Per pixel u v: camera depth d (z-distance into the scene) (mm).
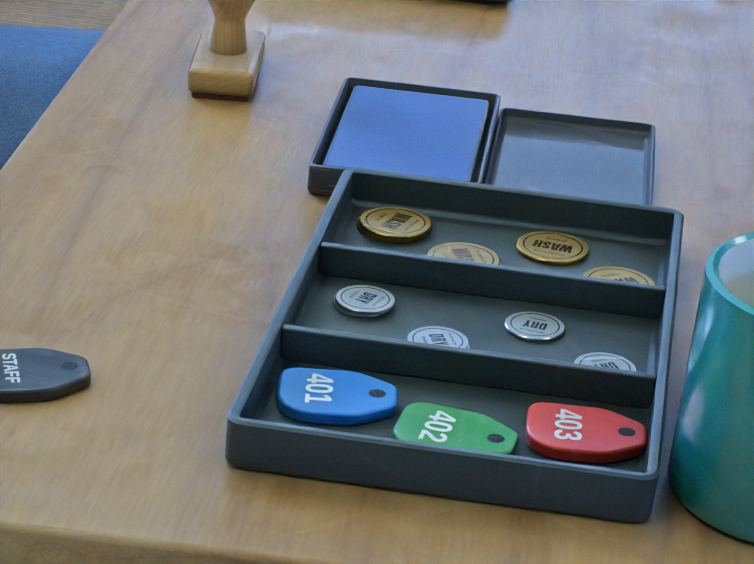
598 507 682
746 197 933
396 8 1116
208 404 730
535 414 724
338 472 688
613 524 685
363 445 681
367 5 1117
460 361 744
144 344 765
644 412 742
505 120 980
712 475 676
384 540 665
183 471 690
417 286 814
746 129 1005
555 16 1127
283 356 753
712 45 1108
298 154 931
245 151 929
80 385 729
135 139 930
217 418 722
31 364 733
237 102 979
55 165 898
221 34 986
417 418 715
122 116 952
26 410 716
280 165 919
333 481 691
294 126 960
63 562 659
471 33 1092
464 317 796
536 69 1053
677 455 694
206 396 735
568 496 681
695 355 675
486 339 782
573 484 679
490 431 711
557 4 1145
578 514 685
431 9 1120
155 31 1054
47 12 2992
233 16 980
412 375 750
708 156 971
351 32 1077
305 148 938
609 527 683
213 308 794
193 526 662
